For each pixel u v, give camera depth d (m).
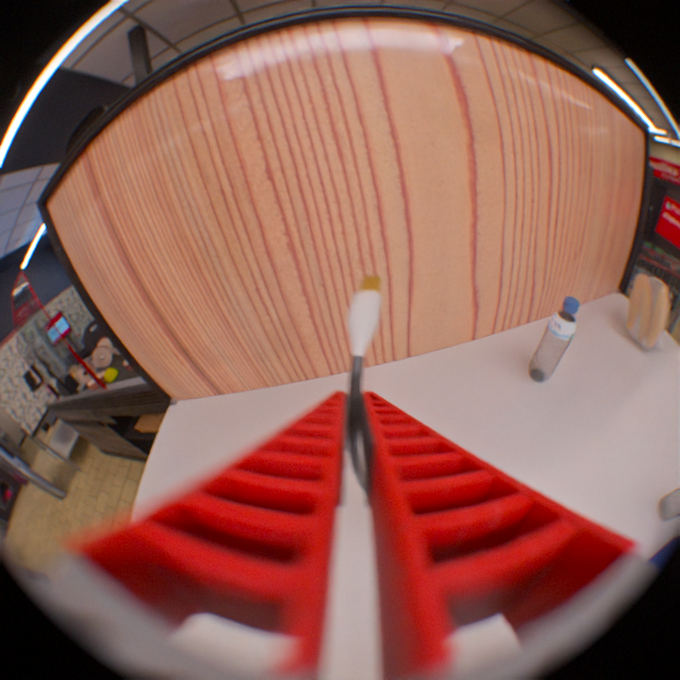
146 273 0.333
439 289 0.415
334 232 0.336
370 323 0.091
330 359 0.510
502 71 0.130
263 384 0.550
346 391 0.494
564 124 0.159
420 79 0.174
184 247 0.319
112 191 0.219
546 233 0.329
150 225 0.280
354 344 0.090
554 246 0.347
